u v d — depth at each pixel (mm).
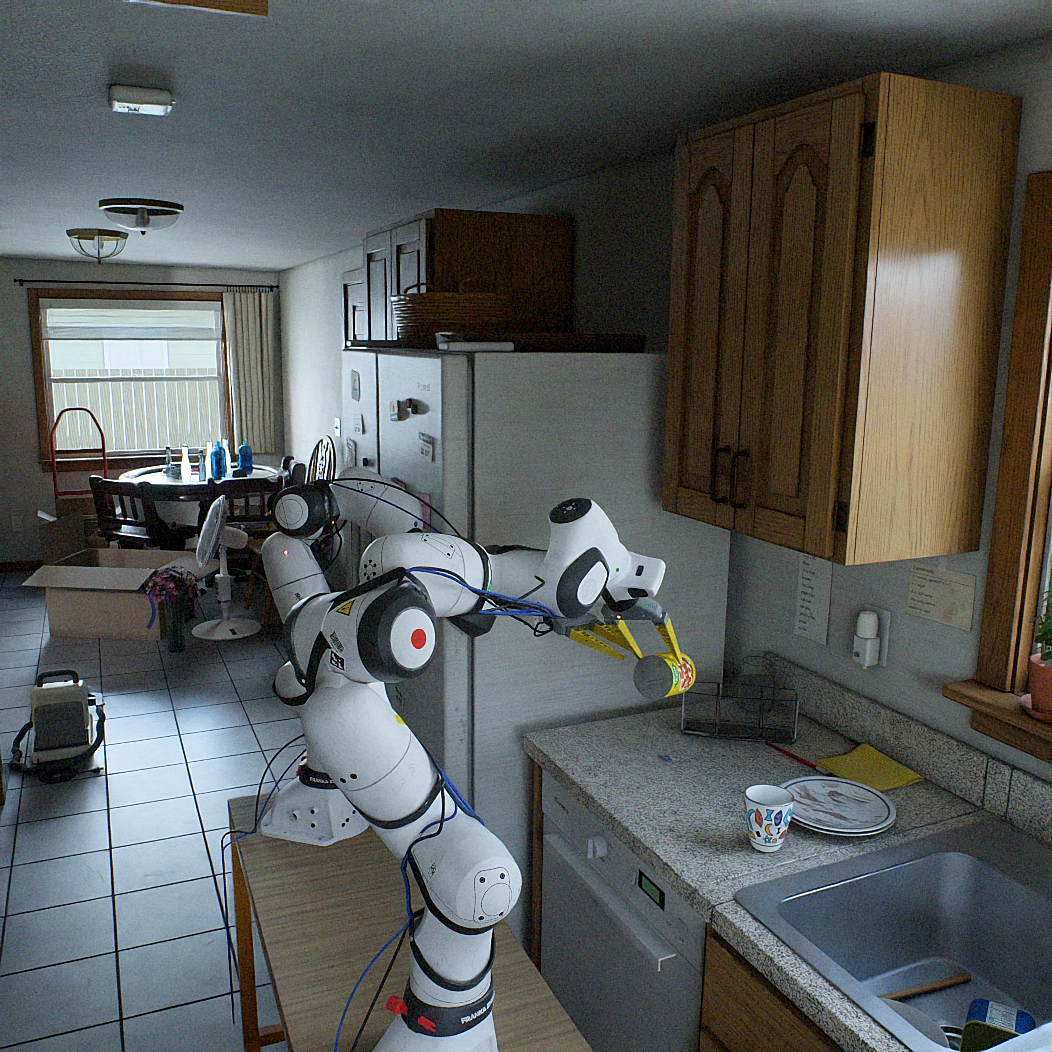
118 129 2427
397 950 1279
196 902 2961
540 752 1934
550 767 1895
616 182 2732
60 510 6865
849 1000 1199
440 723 2078
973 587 1703
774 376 1665
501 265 2901
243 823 1997
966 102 1493
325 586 1936
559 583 1409
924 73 1718
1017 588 1607
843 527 1559
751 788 1583
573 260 3003
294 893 1747
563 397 2025
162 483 6228
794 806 1671
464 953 1231
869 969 1519
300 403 7014
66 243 5533
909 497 1595
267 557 1914
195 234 4882
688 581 2246
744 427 1748
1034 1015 1433
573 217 2983
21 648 5331
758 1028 1335
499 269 2901
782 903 1414
